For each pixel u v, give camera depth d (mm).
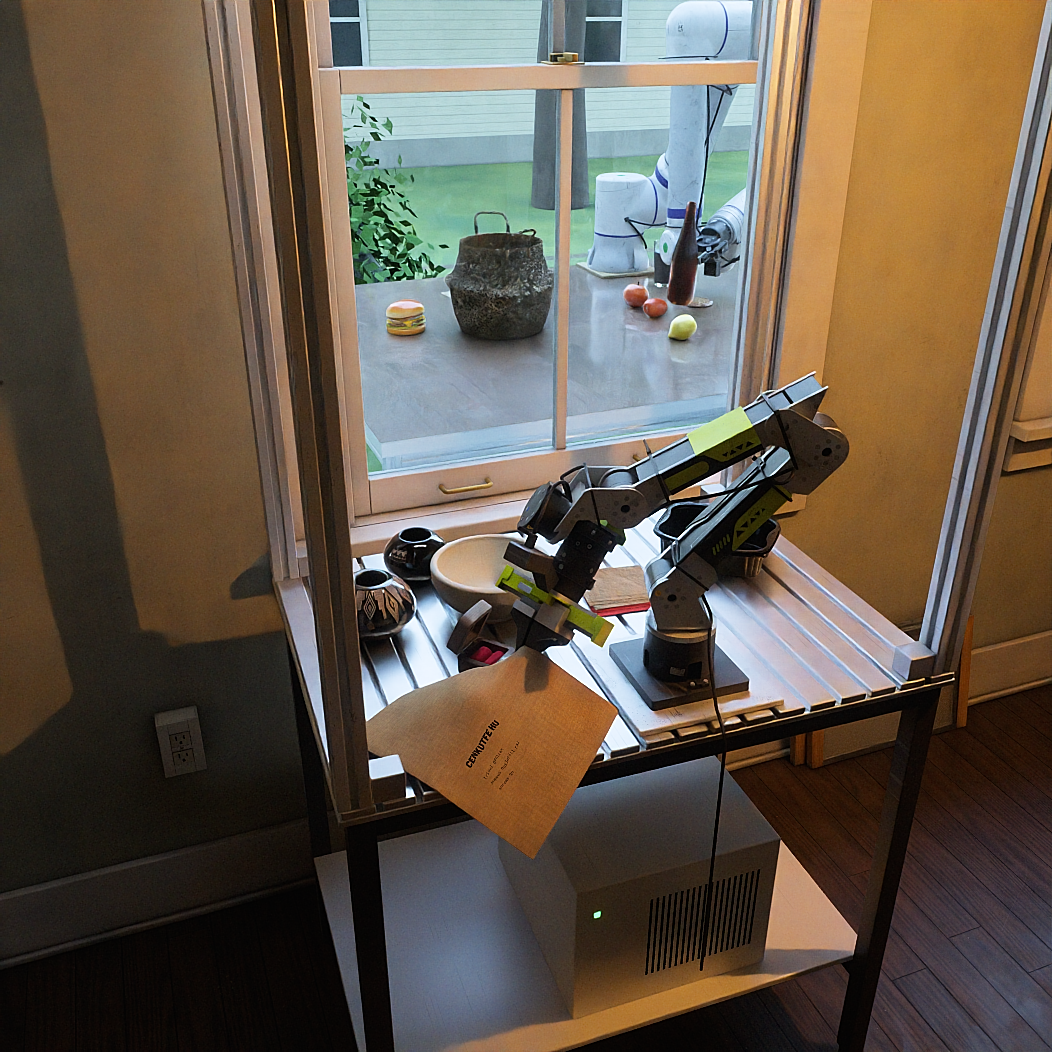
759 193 1644
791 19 1541
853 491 2274
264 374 1511
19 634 1726
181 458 1702
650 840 1576
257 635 1889
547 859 1598
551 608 1286
